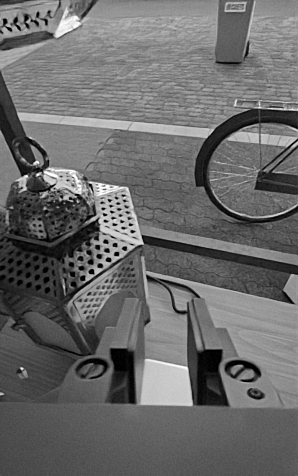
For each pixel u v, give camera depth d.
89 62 4.388
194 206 2.050
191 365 0.102
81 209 0.362
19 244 0.378
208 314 0.102
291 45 4.283
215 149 1.654
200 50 4.408
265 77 3.519
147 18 6.104
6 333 0.643
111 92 3.533
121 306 0.460
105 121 3.024
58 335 0.466
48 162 0.333
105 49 4.790
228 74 3.666
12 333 0.642
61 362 0.591
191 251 0.622
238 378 0.074
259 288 1.575
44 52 4.942
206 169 1.742
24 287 0.357
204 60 4.076
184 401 0.455
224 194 2.114
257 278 1.619
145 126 2.887
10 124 0.522
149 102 3.258
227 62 3.945
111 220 0.411
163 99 3.291
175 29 5.339
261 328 0.608
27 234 0.356
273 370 0.550
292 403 0.070
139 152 2.573
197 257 1.748
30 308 0.403
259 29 4.974
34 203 0.342
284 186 1.636
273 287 1.572
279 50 4.151
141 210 2.063
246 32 3.594
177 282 0.692
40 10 0.198
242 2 3.369
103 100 3.394
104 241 0.411
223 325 0.619
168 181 2.264
